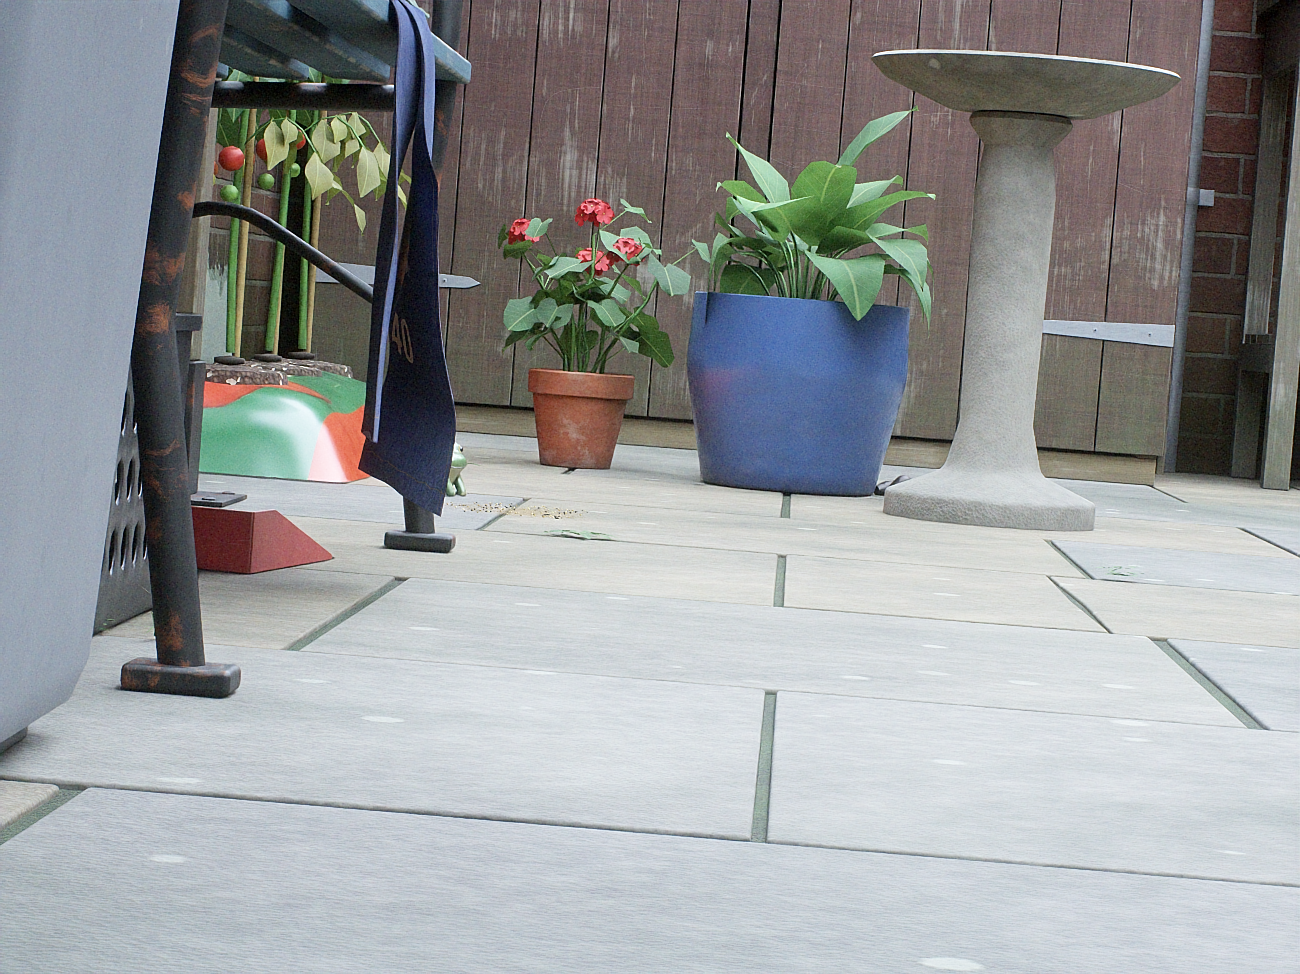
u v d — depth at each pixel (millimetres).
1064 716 2018
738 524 3652
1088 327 5507
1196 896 1387
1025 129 4029
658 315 5542
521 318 4657
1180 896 1384
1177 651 2548
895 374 4427
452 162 5546
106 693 1778
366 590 2513
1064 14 5486
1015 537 3802
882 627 2530
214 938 1142
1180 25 5478
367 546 2944
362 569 2698
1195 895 1390
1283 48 5945
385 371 5568
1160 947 1262
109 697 1763
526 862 1345
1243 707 2170
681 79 5521
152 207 1790
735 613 2554
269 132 3951
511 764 1625
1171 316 5502
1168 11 5477
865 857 1423
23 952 1094
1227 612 2941
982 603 2824
